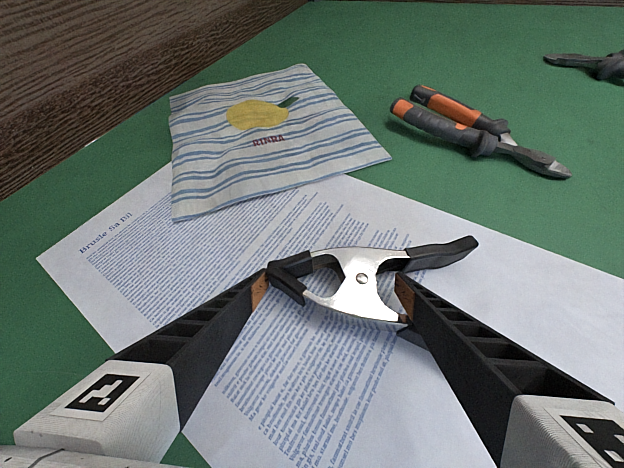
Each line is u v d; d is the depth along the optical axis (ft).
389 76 1.222
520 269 0.586
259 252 0.675
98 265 0.694
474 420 0.247
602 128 0.862
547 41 1.309
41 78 0.885
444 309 0.353
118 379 0.212
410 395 0.461
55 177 0.956
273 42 1.644
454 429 0.428
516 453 0.192
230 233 0.722
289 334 0.543
